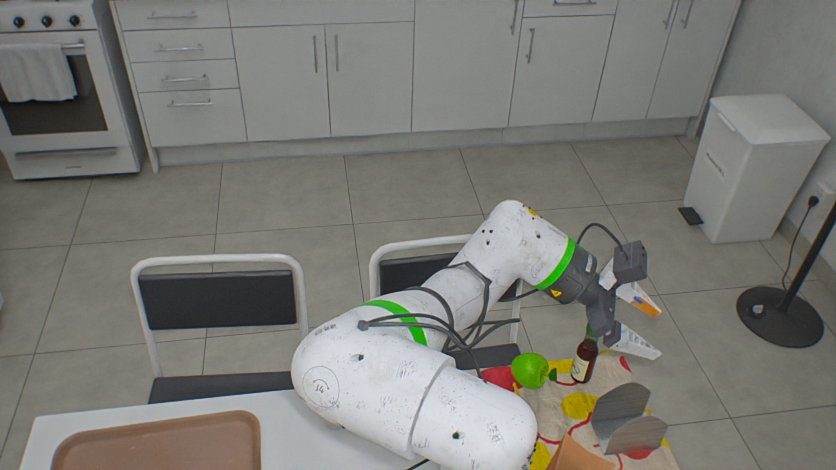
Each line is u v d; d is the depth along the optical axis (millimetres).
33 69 2821
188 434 1433
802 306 2796
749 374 2553
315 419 1475
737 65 3409
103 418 1459
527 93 3404
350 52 3119
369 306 882
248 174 3388
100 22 2866
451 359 803
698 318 2759
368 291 2810
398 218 3170
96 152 3149
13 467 2171
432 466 1401
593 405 1526
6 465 2175
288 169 3431
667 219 3233
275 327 2647
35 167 3187
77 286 2775
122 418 1461
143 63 3002
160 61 3013
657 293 2859
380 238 3060
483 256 1147
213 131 3268
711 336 2689
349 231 3089
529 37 3211
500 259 1138
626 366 1610
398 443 754
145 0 2832
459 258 1185
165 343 2569
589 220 3208
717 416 2407
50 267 2851
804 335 2680
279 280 1755
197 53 3011
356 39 3084
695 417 2401
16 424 2288
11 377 2429
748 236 3106
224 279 1738
